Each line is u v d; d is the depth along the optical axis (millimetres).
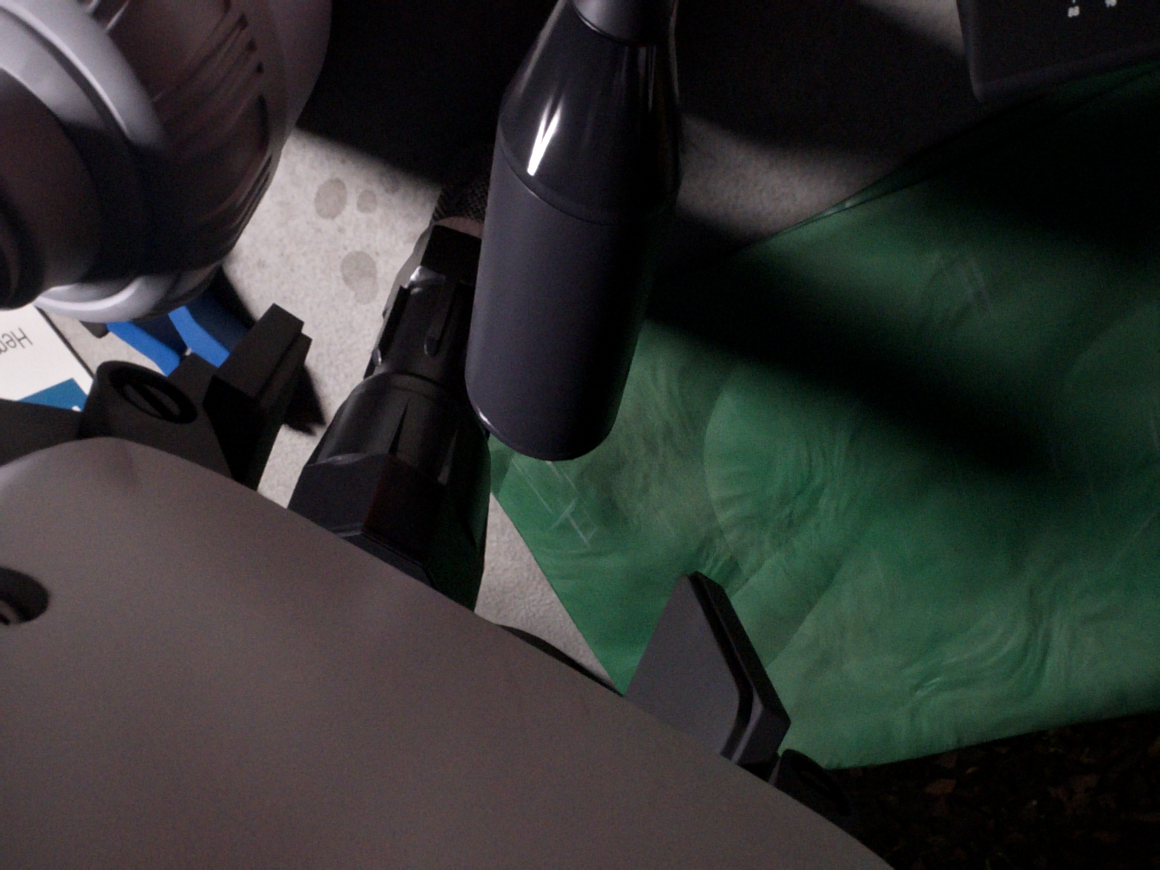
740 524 479
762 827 82
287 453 512
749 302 395
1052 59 205
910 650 494
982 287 374
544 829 59
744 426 439
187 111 257
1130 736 1741
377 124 384
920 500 448
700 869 67
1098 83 324
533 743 68
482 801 58
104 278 278
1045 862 2045
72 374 501
